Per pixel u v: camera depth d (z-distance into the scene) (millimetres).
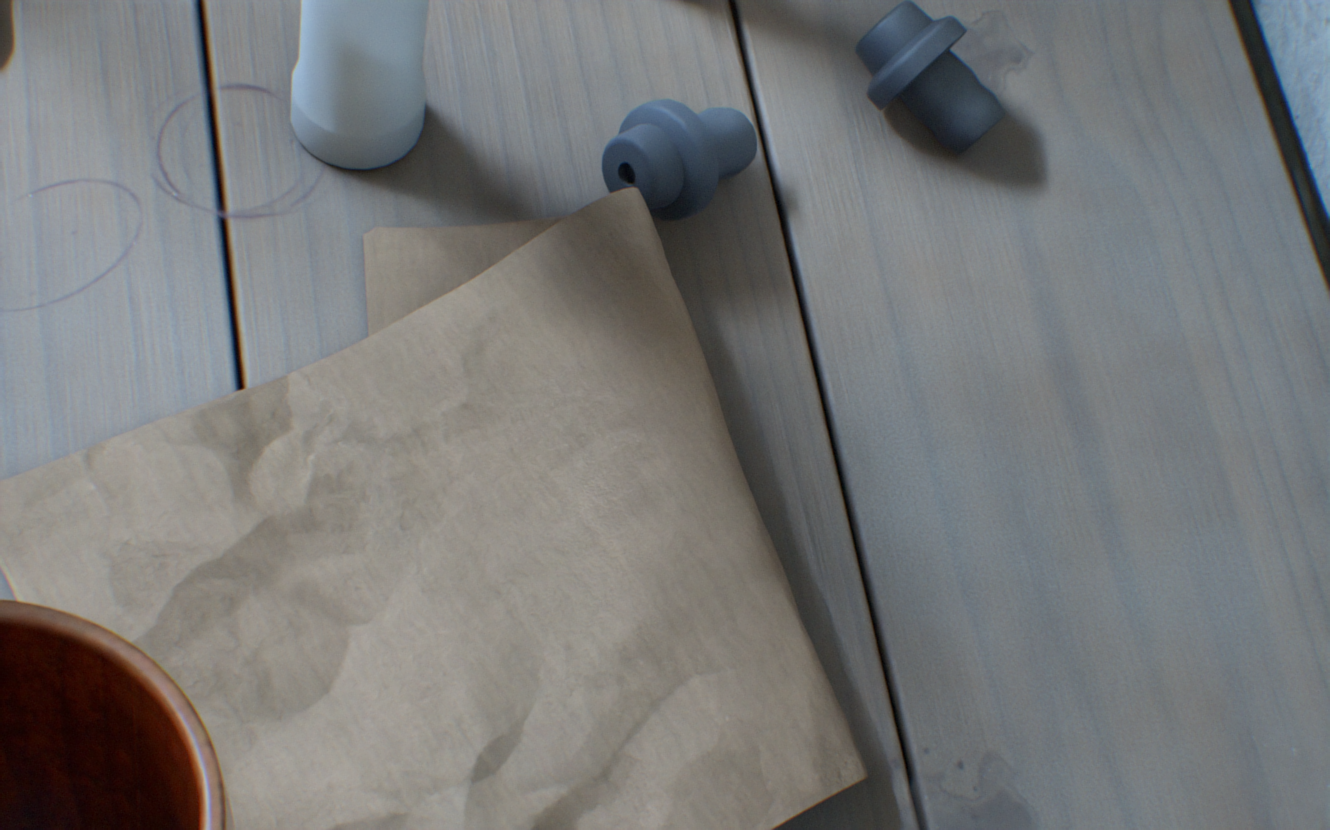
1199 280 725
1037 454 690
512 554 648
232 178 701
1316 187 770
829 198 723
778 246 713
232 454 653
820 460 680
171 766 514
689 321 673
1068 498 684
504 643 638
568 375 664
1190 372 709
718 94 737
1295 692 664
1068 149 743
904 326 705
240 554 639
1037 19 766
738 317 699
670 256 707
